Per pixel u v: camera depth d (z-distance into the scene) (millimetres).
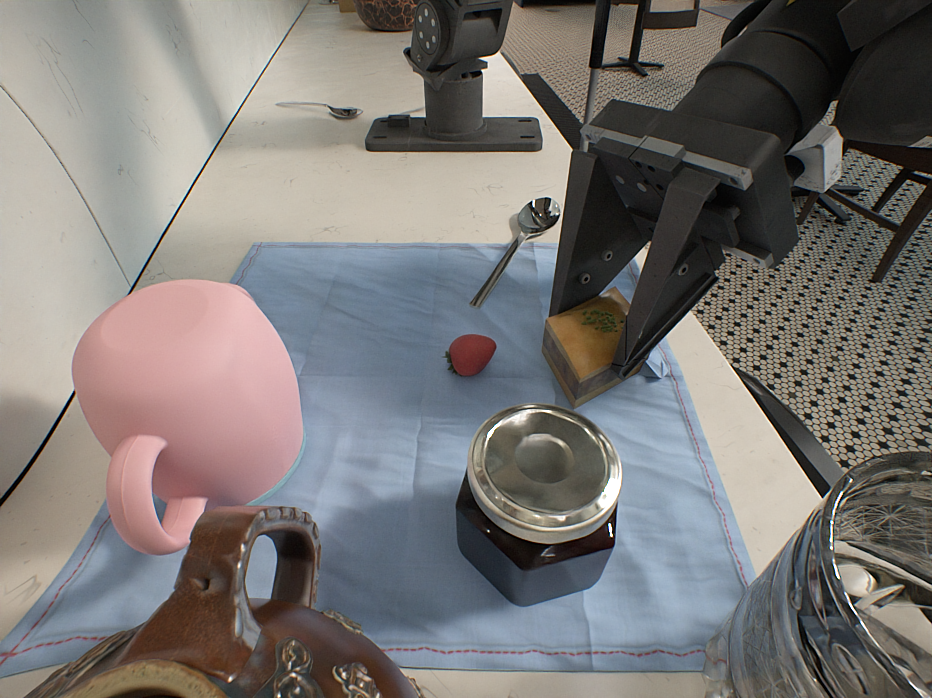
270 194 462
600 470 176
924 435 1362
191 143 485
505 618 194
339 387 283
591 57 1234
